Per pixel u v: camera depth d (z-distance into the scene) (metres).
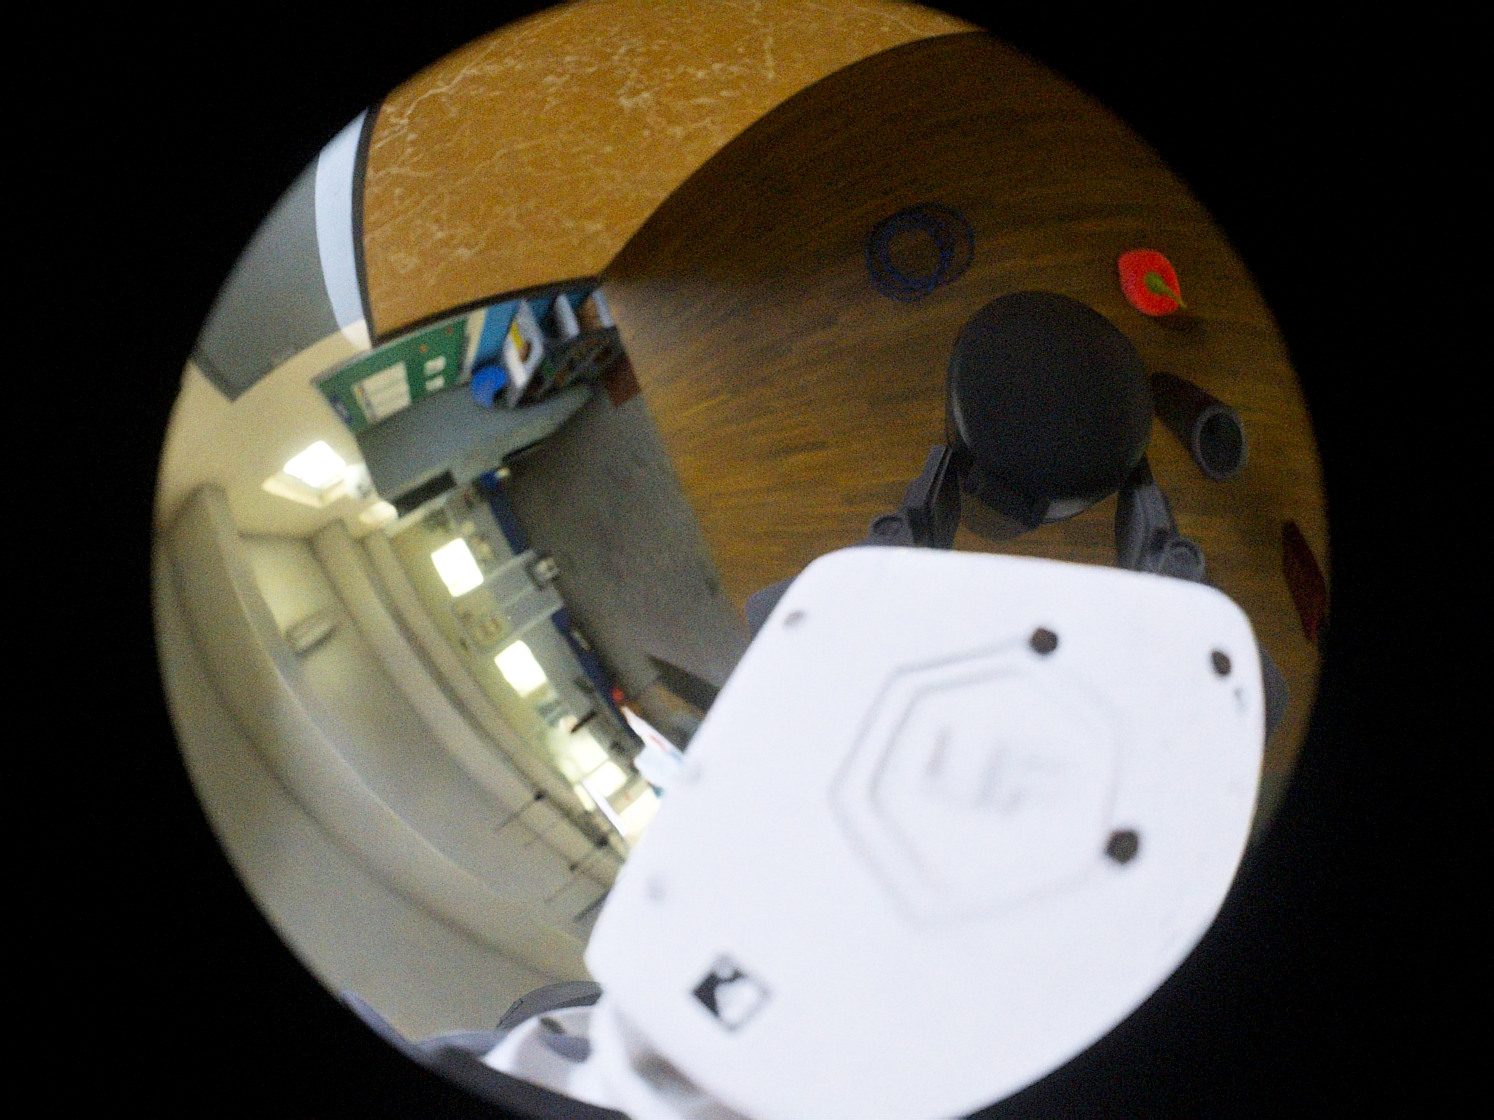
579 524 4.557
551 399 2.539
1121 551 0.083
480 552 6.555
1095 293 0.266
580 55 0.133
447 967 0.901
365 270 0.287
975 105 0.185
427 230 0.322
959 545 0.602
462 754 3.889
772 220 0.488
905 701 0.051
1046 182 0.214
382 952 0.598
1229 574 0.257
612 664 7.655
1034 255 0.293
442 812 2.459
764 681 0.067
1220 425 0.127
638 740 8.609
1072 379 0.069
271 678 0.836
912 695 0.052
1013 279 0.332
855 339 0.535
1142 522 0.063
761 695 0.065
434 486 2.523
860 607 0.069
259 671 0.786
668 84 0.239
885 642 0.061
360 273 0.287
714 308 0.671
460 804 2.973
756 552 0.996
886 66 0.197
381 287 0.368
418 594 5.858
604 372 2.552
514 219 0.429
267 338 0.424
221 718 0.501
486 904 1.465
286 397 0.763
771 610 0.111
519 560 7.216
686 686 4.942
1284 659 0.160
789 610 0.078
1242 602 0.243
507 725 7.065
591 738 8.406
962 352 0.088
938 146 0.267
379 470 1.776
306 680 1.101
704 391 0.816
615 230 0.625
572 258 0.668
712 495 0.996
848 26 0.124
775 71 0.241
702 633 3.682
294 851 0.562
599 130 0.299
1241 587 0.241
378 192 0.176
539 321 1.834
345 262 0.487
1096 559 0.433
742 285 0.602
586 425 3.146
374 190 0.167
